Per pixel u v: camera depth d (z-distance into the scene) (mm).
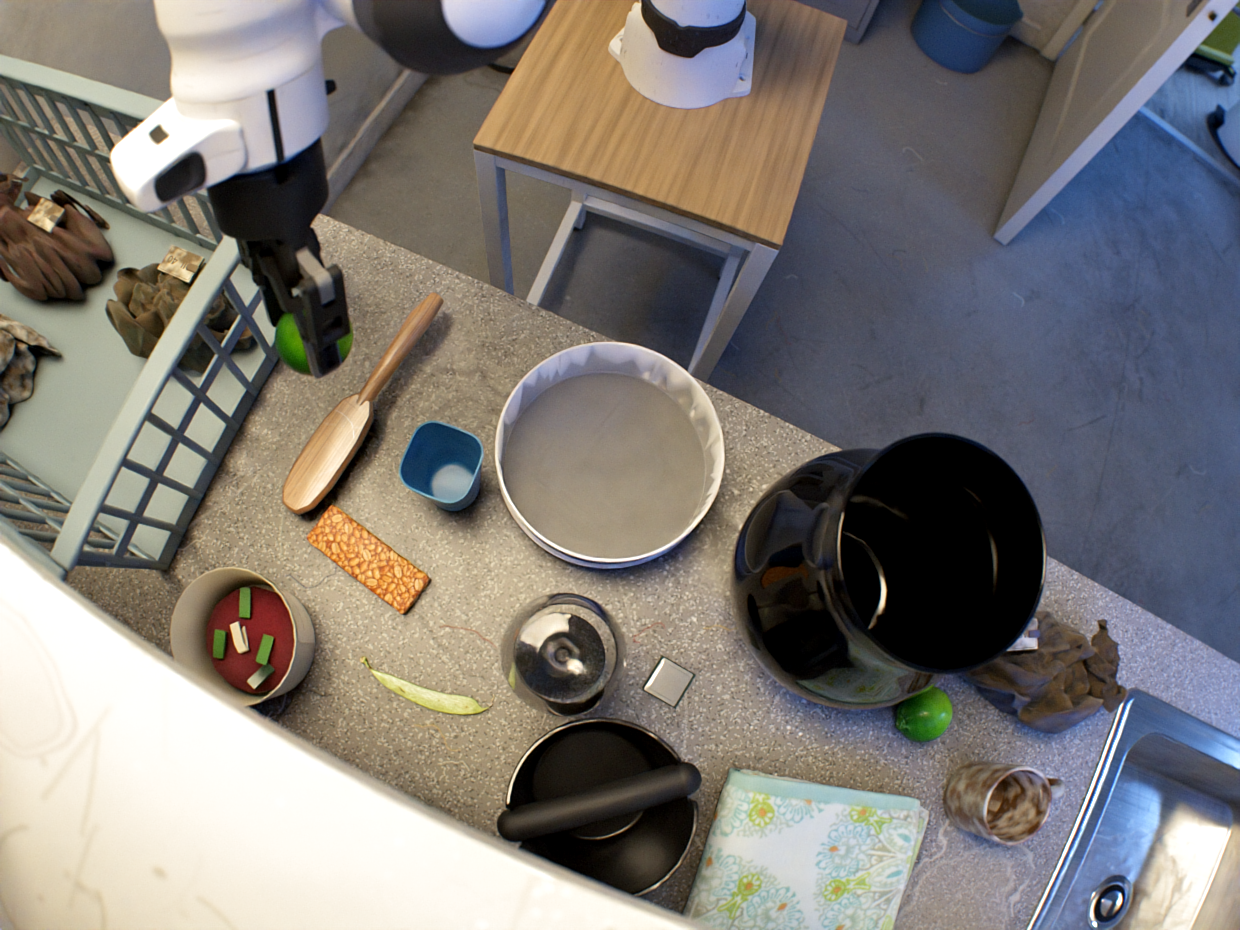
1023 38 2149
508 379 820
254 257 502
